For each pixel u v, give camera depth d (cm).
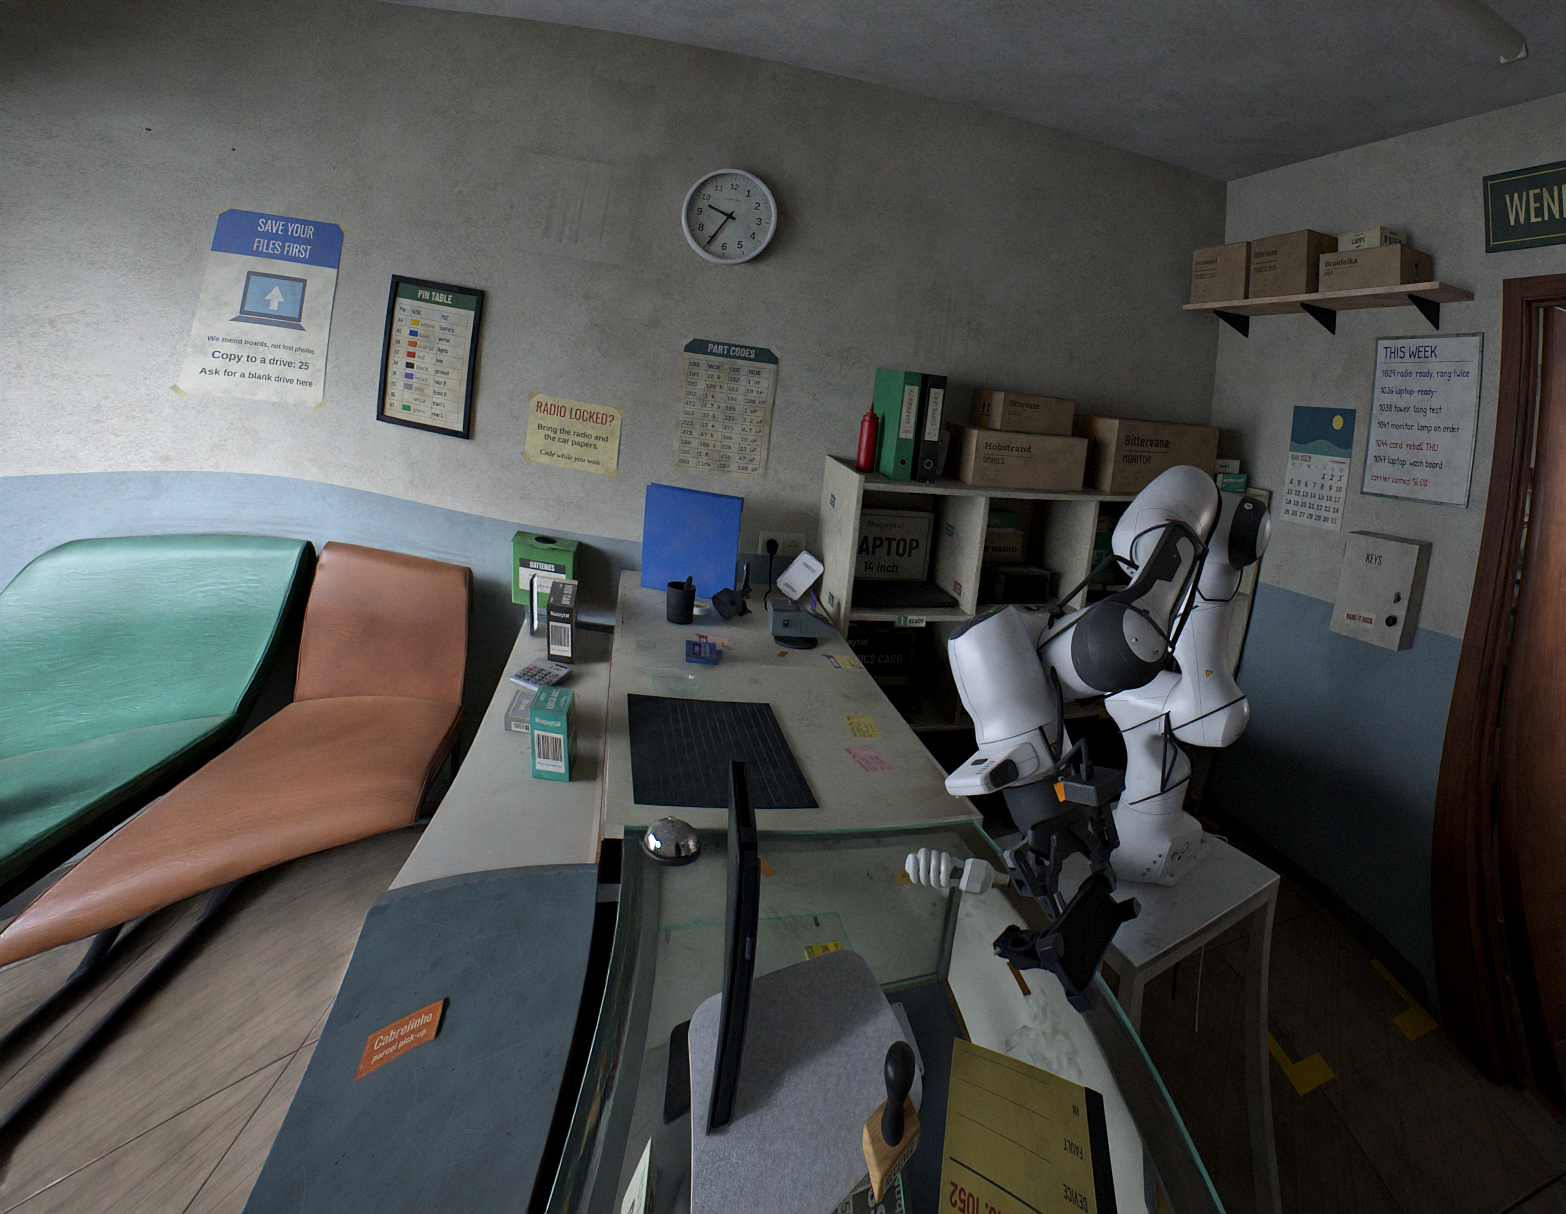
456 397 195.8
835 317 242.6
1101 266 280.0
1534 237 164.2
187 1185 114.3
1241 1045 138.1
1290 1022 144.5
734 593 187.1
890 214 251.4
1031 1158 49.2
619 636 157.1
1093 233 279.7
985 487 219.3
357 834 122.9
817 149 243.6
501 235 205.0
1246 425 275.1
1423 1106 136.8
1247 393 277.7
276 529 169.5
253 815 120.6
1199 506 90.1
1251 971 92.8
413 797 129.2
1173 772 99.0
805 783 106.7
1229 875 95.1
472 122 202.1
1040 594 227.0
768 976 60.7
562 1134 105.3
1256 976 92.0
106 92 162.7
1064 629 69.1
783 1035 55.2
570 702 108.2
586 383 212.7
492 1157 74.1
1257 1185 90.1
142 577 148.3
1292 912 175.8
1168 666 257.5
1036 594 226.6
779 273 236.8
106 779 130.6
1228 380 289.4
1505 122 176.7
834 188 245.0
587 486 210.3
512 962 74.9
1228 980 152.2
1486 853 150.5
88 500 156.8
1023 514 259.5
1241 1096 129.8
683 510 203.1
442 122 198.1
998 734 63.2
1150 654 64.0
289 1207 68.8
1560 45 138.4
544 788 97.4
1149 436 240.6
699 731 118.4
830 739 126.5
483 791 92.1
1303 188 263.2
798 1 195.8
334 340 180.8
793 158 240.6
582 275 214.2
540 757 100.4
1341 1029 145.4
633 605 181.6
